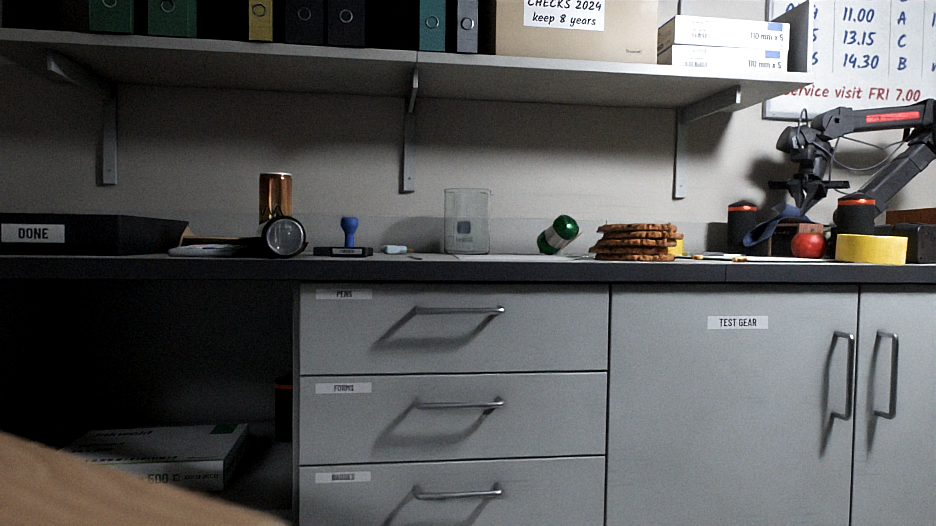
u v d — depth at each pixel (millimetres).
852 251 1081
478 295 962
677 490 1021
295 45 1148
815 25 1601
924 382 1077
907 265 1048
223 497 1006
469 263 944
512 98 1470
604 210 1555
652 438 1011
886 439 1071
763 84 1311
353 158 1465
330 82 1343
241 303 1424
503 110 1510
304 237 935
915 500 1084
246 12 1418
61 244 948
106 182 1379
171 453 1062
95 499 371
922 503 1086
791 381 1042
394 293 944
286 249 920
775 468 1044
